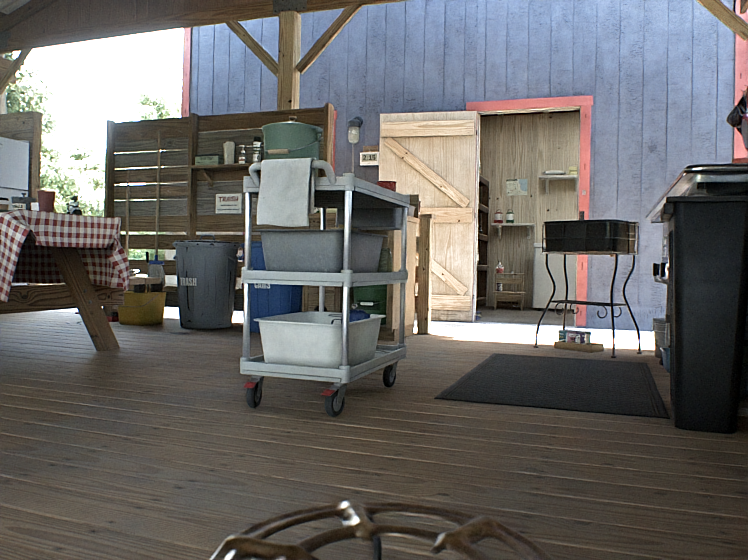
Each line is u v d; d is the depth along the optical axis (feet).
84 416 7.394
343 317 7.576
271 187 7.550
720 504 4.975
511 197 28.940
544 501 5.020
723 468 5.893
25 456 5.836
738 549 4.155
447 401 8.675
